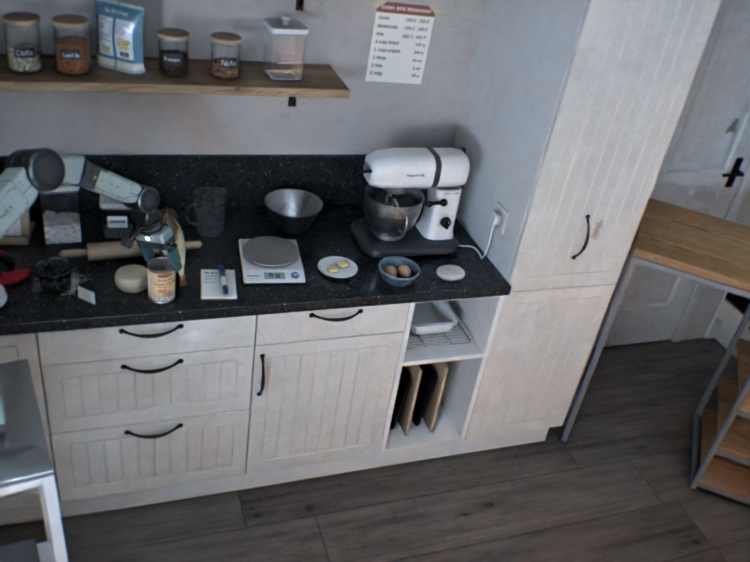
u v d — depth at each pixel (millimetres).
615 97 2223
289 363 2395
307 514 2708
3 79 2001
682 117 3153
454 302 2878
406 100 2677
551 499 2937
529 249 2456
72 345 2095
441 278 2465
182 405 2348
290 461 2657
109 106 2353
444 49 2614
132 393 2258
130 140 2436
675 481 3117
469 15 2574
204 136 2509
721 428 2919
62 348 2090
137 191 1949
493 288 2476
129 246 1996
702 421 3376
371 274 2433
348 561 2568
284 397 2472
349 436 2685
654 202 3065
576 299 2669
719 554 2816
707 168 3386
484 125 2609
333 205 2798
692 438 3357
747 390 2796
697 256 2715
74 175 1768
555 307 2656
